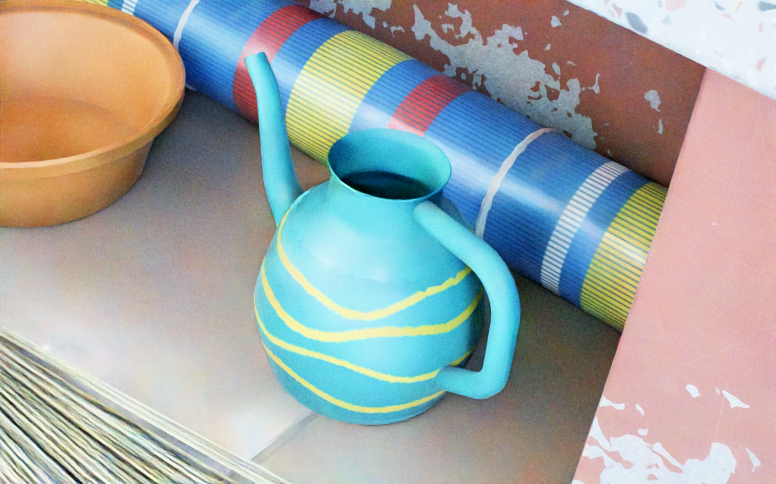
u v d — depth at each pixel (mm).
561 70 955
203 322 859
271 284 768
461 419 817
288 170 844
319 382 764
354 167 777
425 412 818
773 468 549
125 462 728
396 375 754
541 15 943
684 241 526
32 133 1002
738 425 552
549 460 797
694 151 502
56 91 1047
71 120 1023
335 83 944
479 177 887
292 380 783
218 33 996
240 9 999
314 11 1009
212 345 843
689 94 889
